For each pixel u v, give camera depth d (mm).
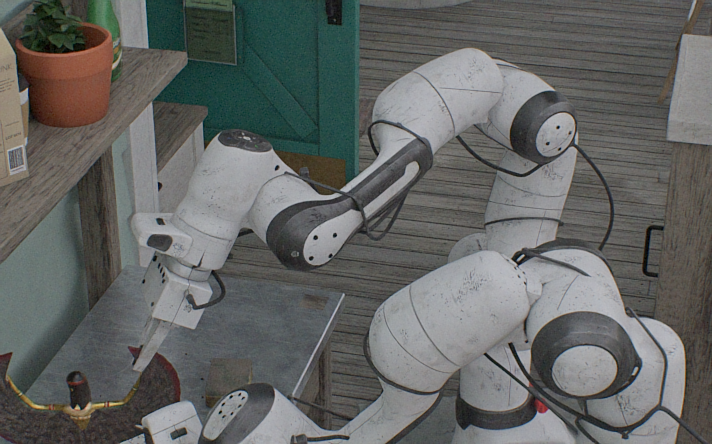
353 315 4158
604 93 5539
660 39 6027
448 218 4667
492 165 2165
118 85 2351
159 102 4272
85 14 2415
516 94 2087
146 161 2906
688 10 6325
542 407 2394
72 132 2195
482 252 1636
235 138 1910
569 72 5721
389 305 1658
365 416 1762
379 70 5742
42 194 2017
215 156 1902
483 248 2335
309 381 2564
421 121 1997
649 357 1641
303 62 4456
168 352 2450
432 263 4416
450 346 1618
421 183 4883
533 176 2188
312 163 4589
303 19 4391
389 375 1653
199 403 2322
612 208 2267
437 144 2027
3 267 2374
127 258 2907
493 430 2382
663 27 6146
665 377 1637
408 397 1676
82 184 2570
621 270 4377
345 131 4503
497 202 2233
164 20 4537
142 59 2448
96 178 2557
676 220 3052
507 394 2353
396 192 1974
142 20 2796
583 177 4919
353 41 4358
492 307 1600
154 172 2956
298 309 2568
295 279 4335
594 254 1690
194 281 1951
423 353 1625
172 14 4519
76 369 2406
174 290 1930
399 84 2036
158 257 1986
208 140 4669
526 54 5887
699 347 3175
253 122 4605
